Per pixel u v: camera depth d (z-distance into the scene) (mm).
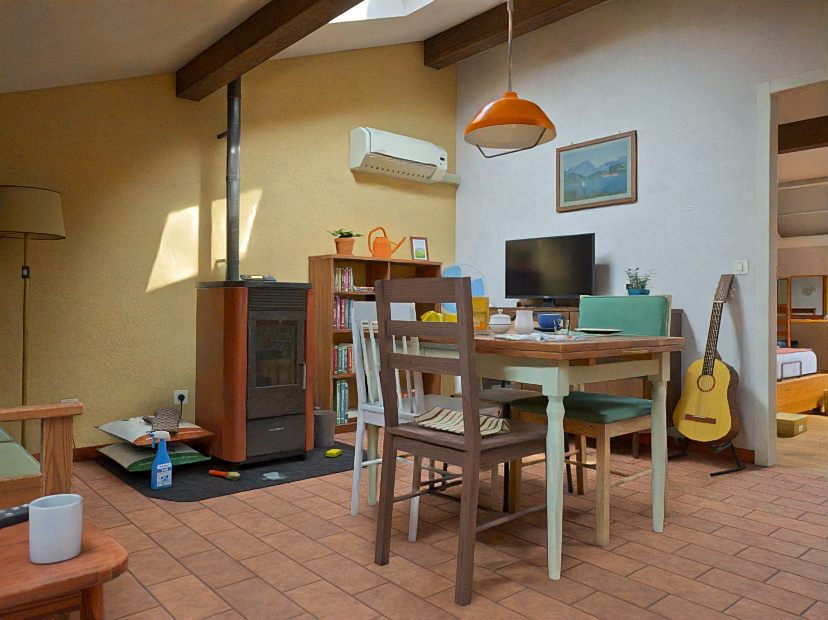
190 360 3826
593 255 4087
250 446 3237
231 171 3736
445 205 5236
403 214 4936
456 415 2155
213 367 3333
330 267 4137
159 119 3707
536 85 4683
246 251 4066
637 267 4048
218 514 2582
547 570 2062
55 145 3352
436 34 4958
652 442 2433
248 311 3227
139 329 3631
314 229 4402
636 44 4074
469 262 5184
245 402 3214
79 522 1075
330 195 4490
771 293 3474
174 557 2141
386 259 4422
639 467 3396
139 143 3632
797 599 1874
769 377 3454
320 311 4223
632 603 1837
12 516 1217
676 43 3872
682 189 3831
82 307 3436
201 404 3446
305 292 3451
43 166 3315
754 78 3528
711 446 3670
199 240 3863
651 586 1951
